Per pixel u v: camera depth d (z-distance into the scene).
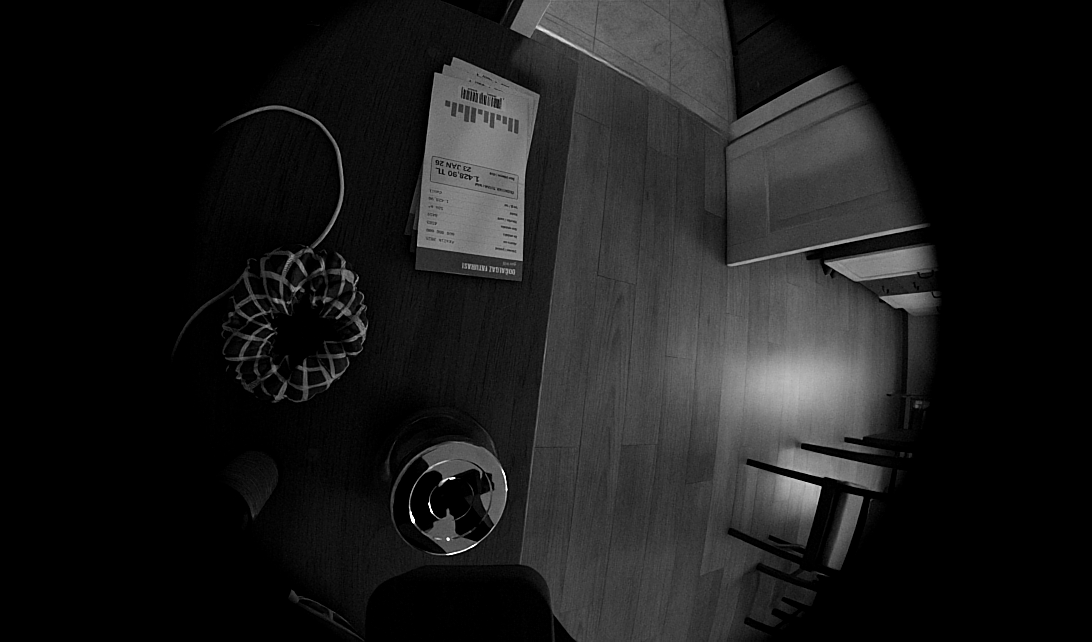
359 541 0.262
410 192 0.299
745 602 1.649
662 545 1.381
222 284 0.229
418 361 0.295
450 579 0.077
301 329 0.255
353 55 0.278
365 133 0.283
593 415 1.260
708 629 1.509
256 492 0.185
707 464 1.525
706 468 1.521
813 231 1.273
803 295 2.007
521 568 0.093
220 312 0.228
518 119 0.343
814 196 1.281
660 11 1.605
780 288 1.882
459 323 0.312
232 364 0.208
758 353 1.744
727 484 1.586
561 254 1.238
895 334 2.918
